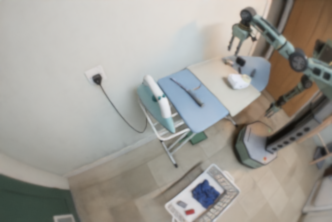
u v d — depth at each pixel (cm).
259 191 98.2
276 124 144.7
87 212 88.0
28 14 15.2
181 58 71.9
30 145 49.8
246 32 45.3
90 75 49.1
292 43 103.0
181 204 95.7
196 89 63.5
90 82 51.7
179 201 99.2
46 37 26.1
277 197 88.7
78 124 66.4
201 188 105.5
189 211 91.5
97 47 42.5
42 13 19.0
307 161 104.0
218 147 132.6
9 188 25.7
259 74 72.6
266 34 38.1
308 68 29.1
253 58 84.5
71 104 54.0
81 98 55.6
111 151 114.5
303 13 63.4
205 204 96.2
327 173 73.1
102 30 38.4
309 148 114.5
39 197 51.7
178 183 112.5
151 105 52.6
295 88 69.6
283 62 131.3
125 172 118.3
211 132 143.4
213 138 139.0
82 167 107.1
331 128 82.8
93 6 29.3
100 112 70.4
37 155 59.1
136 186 110.4
